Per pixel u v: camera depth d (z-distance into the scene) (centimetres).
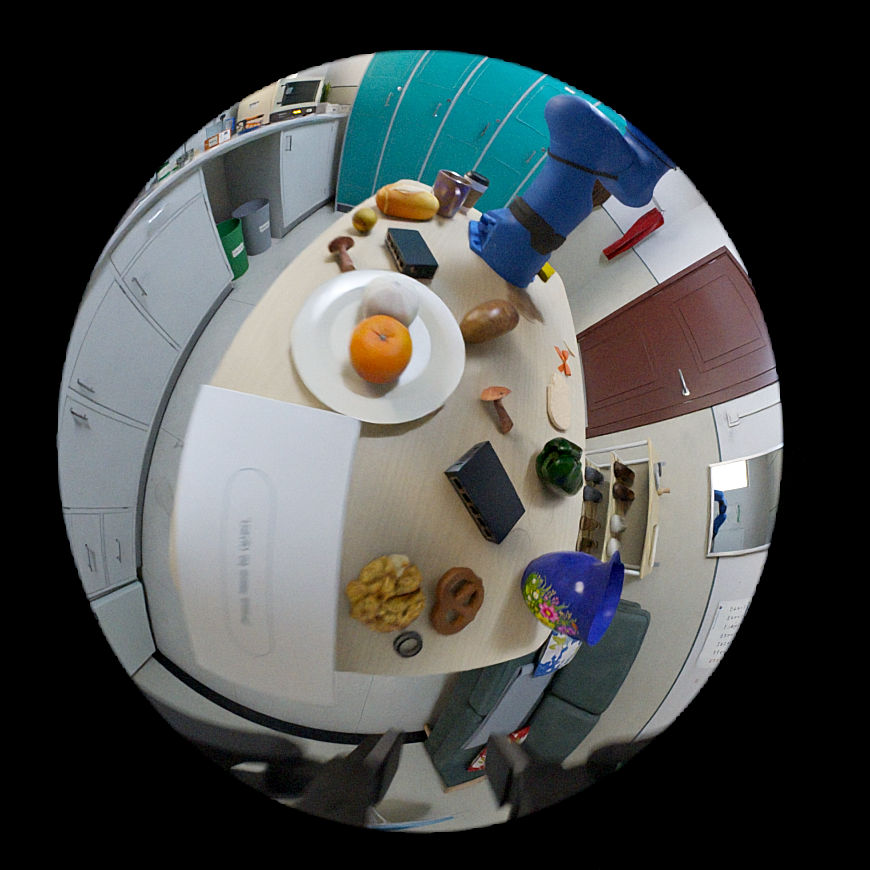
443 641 18.2
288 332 18.1
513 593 22.2
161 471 51.3
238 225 49.8
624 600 58.0
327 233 21.5
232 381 15.4
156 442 51.3
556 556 19.8
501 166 58.6
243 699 37.0
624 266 93.7
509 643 20.9
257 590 8.0
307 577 9.3
